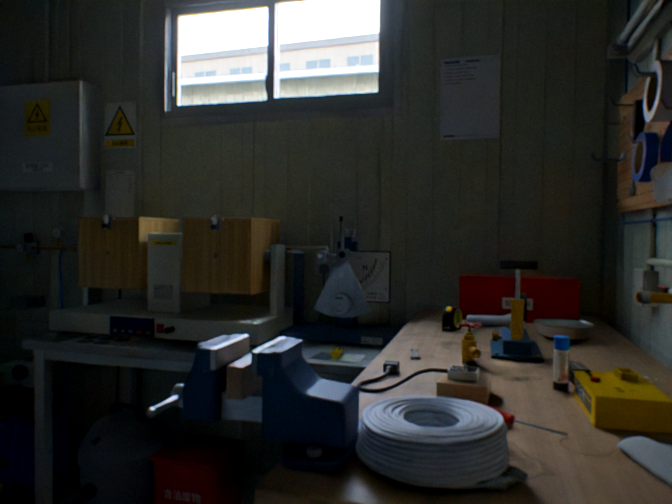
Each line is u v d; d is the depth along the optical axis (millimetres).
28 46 2487
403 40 2031
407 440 571
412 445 567
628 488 582
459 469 556
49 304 2490
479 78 1961
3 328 2563
